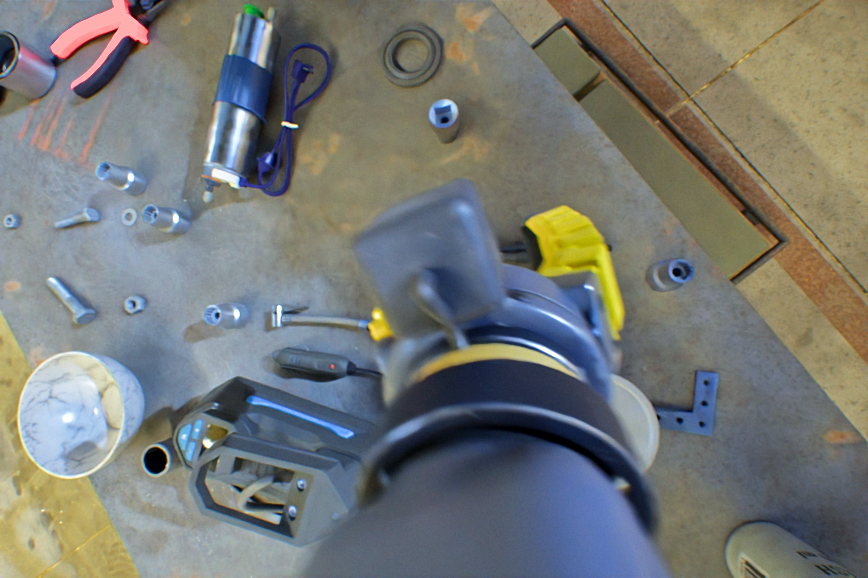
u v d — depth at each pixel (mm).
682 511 394
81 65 538
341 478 303
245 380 405
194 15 516
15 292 529
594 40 1271
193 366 484
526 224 166
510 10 1319
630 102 1167
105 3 539
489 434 57
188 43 515
